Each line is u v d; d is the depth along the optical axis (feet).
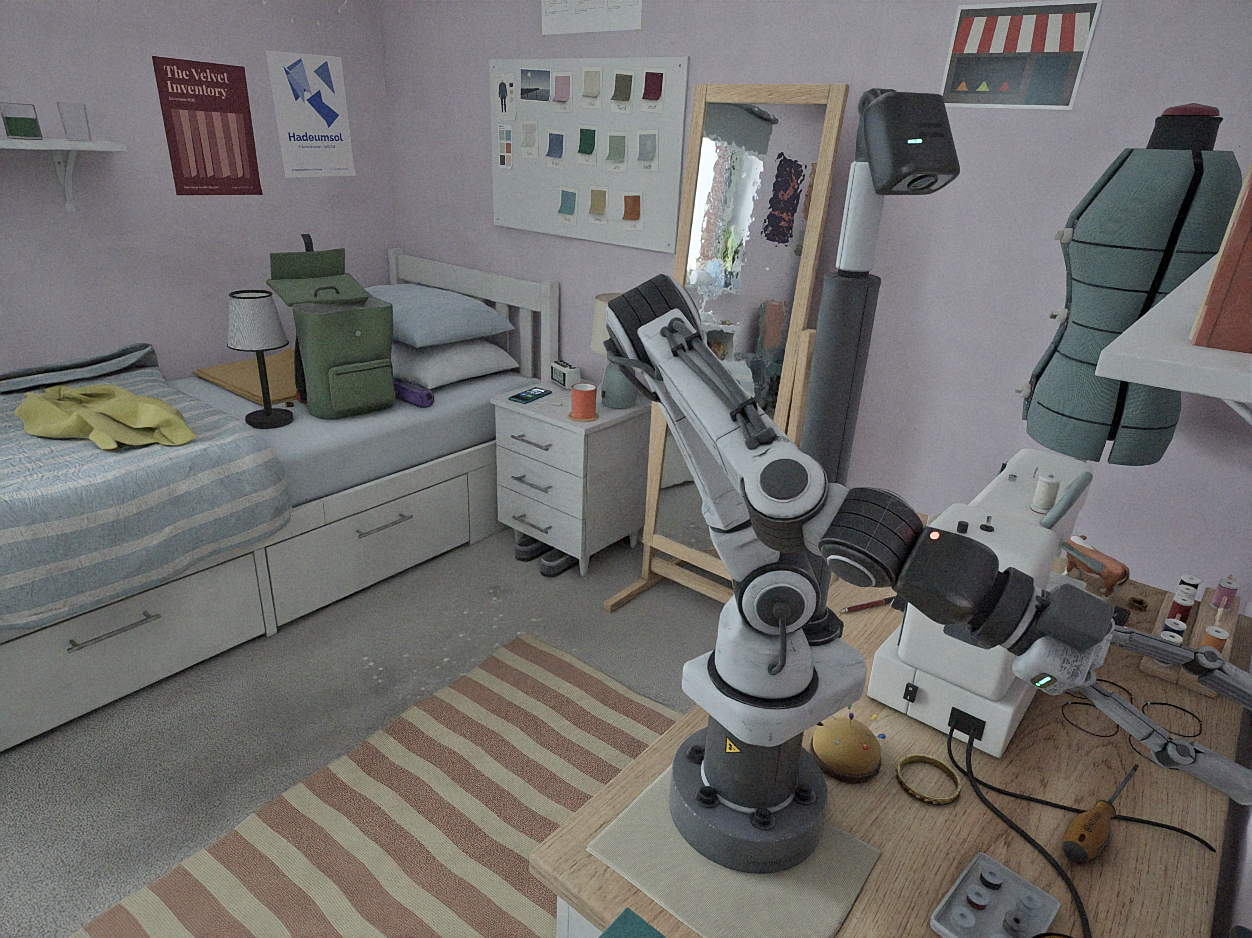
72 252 8.429
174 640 7.033
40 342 8.435
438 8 9.570
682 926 2.485
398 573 8.936
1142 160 4.495
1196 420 5.911
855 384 2.511
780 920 2.513
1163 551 6.286
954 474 7.150
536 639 7.835
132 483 6.325
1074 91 5.816
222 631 7.362
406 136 10.588
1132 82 5.606
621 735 6.678
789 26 6.978
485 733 6.637
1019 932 2.511
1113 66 5.648
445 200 10.456
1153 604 4.360
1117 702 1.363
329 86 10.009
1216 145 5.423
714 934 2.460
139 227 8.832
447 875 5.398
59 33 7.883
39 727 6.393
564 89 8.656
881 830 2.859
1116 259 4.593
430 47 9.838
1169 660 1.433
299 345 8.105
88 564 6.137
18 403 7.680
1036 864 2.765
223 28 8.942
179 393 8.149
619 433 8.605
